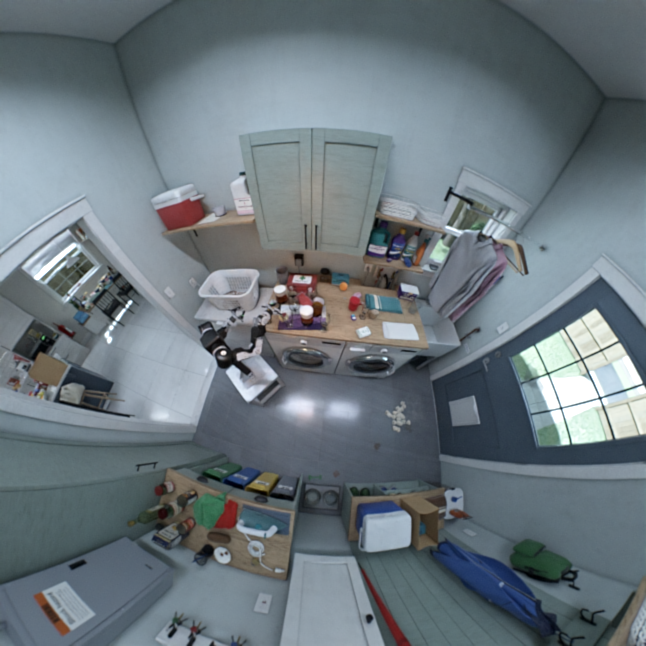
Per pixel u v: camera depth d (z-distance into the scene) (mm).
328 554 599
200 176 774
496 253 686
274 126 561
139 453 641
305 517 1041
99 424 494
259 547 473
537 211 543
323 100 441
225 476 998
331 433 1611
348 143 483
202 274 1517
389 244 1189
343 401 1819
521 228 711
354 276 1541
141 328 2244
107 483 277
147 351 1997
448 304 1077
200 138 556
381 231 978
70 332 1430
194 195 806
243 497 682
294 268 1535
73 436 319
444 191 741
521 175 443
